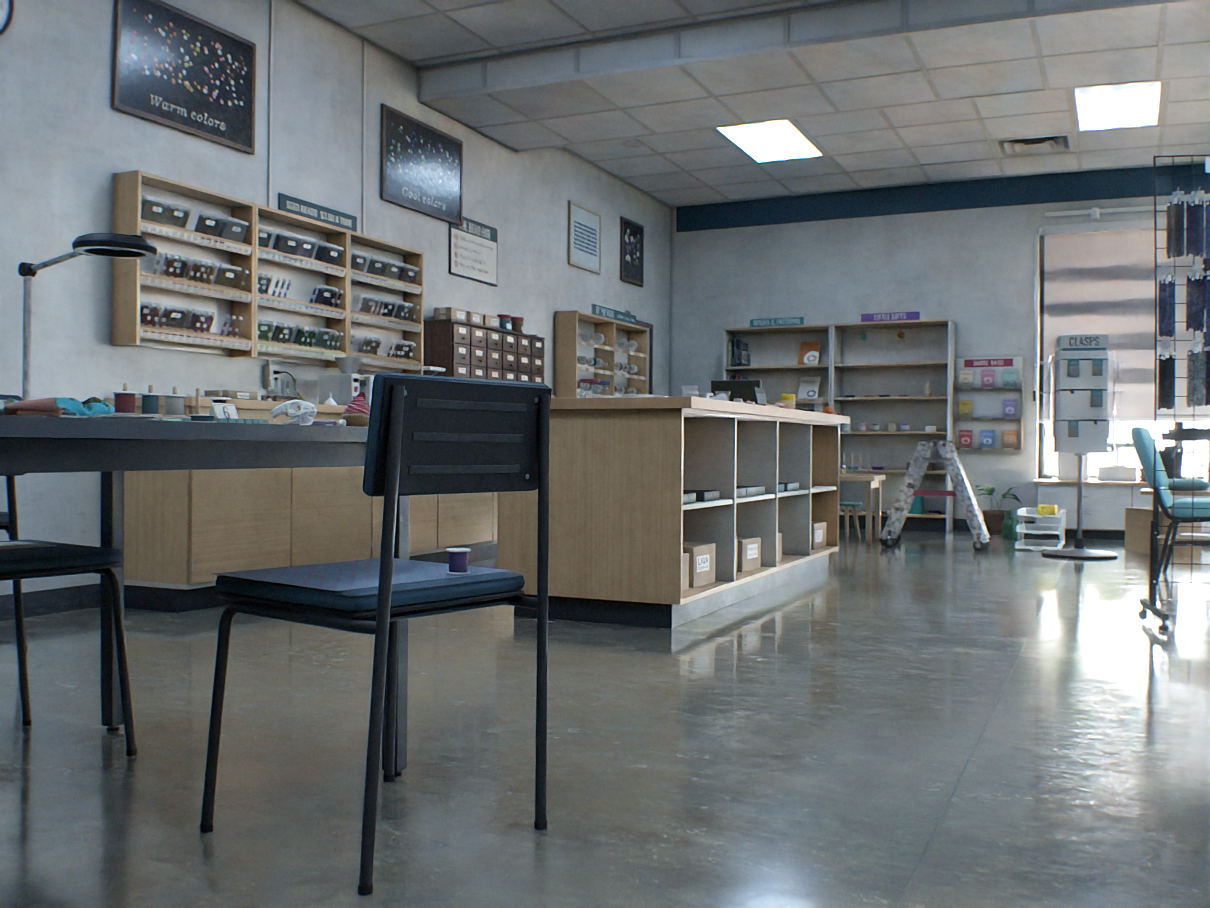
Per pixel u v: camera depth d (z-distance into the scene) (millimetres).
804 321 10550
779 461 6271
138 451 1781
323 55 6251
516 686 3339
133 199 4898
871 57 6215
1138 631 4424
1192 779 2401
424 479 1873
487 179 7877
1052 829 2101
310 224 5983
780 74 6520
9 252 4476
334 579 1996
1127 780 2409
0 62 4406
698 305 10988
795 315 10586
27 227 4551
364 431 2189
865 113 7989
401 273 6786
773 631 4381
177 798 2257
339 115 6385
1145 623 4629
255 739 2722
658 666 3659
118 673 2784
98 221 4879
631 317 9711
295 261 5835
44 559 2404
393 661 2365
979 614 4885
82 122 4789
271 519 5171
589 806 2234
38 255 4603
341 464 2244
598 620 4558
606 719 2945
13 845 1953
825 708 3094
